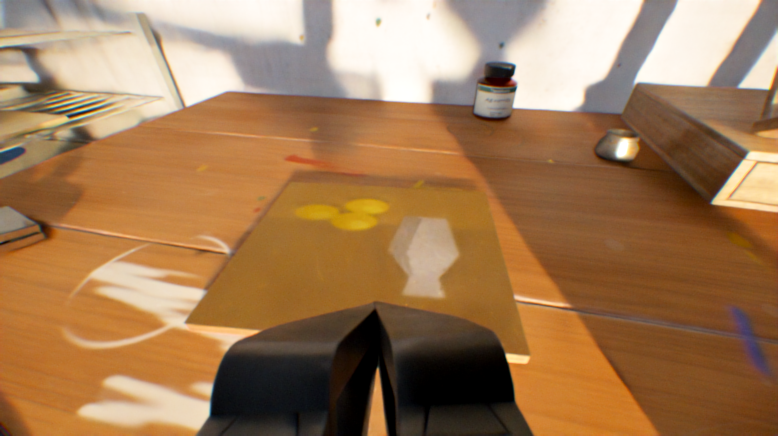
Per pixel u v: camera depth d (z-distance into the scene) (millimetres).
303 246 231
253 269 211
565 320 188
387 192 294
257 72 616
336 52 562
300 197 287
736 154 274
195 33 595
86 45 661
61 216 278
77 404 150
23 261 231
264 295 193
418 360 50
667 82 484
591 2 446
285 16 544
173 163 366
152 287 210
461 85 550
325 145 410
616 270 222
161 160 373
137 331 182
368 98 600
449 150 396
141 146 408
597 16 454
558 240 250
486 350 51
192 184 325
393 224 253
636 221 271
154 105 717
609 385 157
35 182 329
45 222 272
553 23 470
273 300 190
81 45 663
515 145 409
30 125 496
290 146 407
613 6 444
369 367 94
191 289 208
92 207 290
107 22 620
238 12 556
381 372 92
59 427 142
